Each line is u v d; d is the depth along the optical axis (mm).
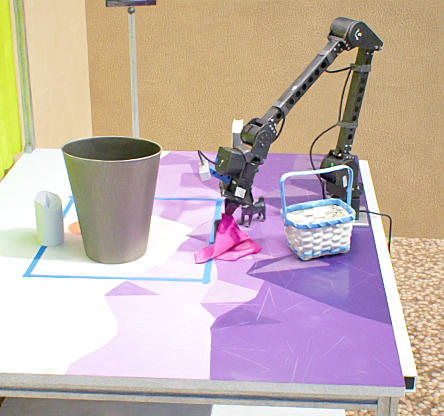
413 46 4308
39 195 2578
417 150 4493
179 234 2647
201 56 4440
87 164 2354
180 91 4517
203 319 2192
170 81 4504
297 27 4336
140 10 4390
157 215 2777
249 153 2420
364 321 2181
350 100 2622
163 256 2513
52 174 3106
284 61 4403
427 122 4435
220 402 1986
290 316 2204
